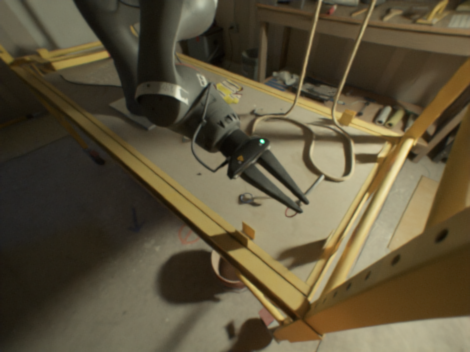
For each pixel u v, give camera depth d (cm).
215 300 110.1
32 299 113.2
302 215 56.3
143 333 102.0
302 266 47.8
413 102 193.9
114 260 124.3
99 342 100.7
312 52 223.2
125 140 77.6
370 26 135.7
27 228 139.2
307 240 51.8
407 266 15.4
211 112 37.5
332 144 74.4
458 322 104.8
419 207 144.5
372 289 19.4
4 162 177.8
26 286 117.2
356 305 23.3
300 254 49.6
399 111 174.3
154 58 33.2
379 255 124.0
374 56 191.8
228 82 99.1
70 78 109.9
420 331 102.1
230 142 38.7
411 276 15.2
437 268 13.3
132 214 144.1
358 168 66.9
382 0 155.1
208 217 57.7
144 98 35.9
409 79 186.2
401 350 97.8
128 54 70.0
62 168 173.2
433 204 19.3
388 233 132.7
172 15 33.1
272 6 164.8
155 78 33.7
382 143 74.4
